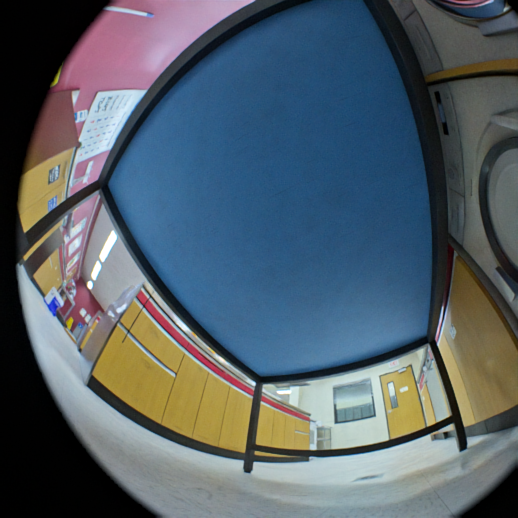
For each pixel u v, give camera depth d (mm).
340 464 1250
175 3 393
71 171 495
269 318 784
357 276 658
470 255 553
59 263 914
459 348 645
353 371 971
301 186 510
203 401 1039
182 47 1005
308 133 441
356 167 480
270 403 1797
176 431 650
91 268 3793
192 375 1084
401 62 302
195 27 837
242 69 350
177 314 760
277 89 383
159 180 488
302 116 419
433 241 568
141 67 804
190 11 588
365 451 532
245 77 362
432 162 412
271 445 1383
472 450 207
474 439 310
